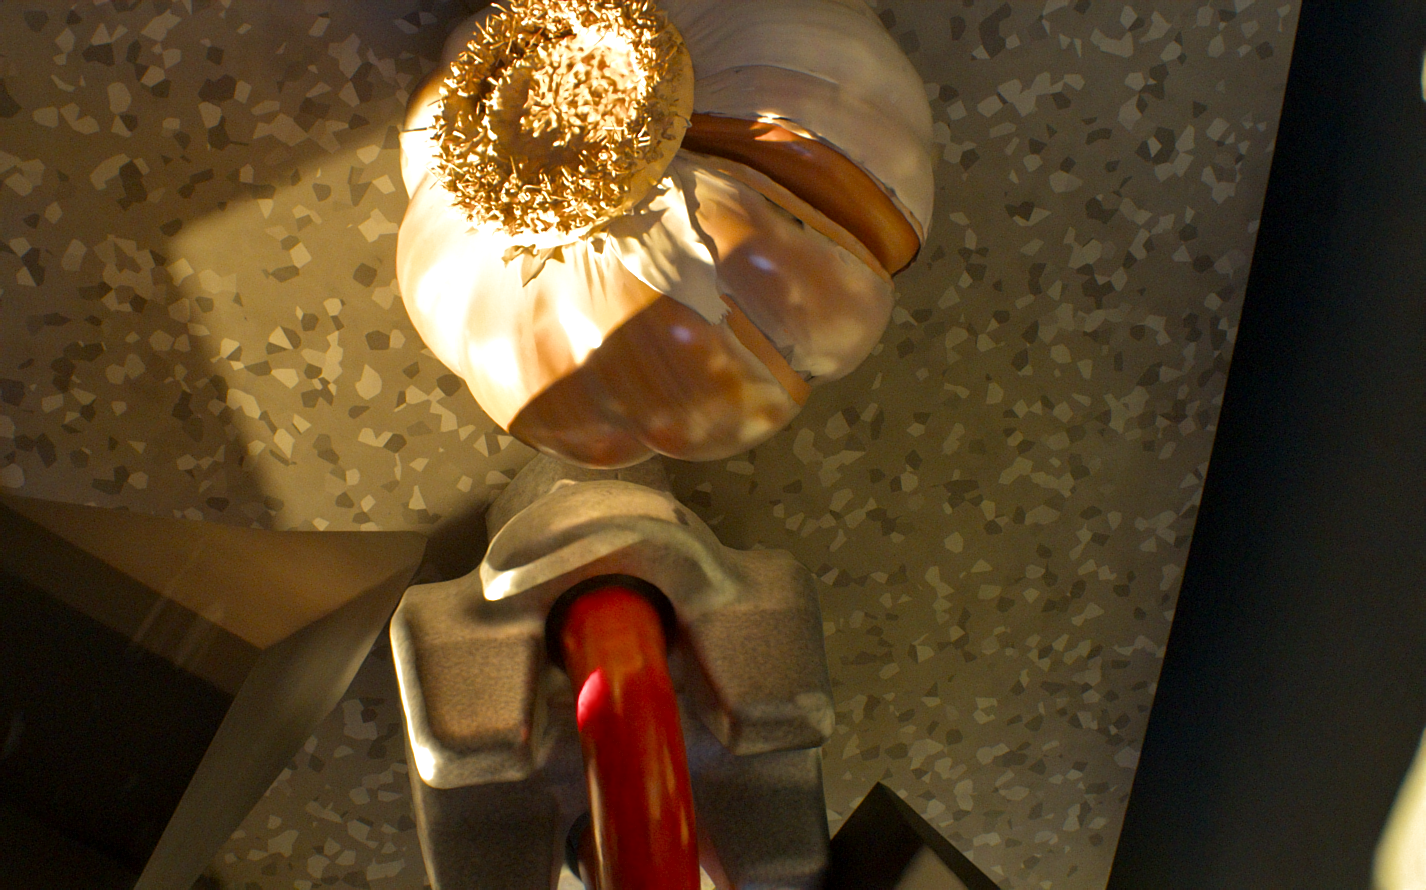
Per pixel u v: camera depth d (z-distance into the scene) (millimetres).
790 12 150
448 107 157
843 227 154
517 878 187
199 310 193
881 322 157
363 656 174
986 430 215
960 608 226
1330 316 219
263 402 199
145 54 179
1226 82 199
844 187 150
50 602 105
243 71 182
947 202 201
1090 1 192
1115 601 230
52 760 110
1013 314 208
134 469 200
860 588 222
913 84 155
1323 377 221
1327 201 219
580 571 186
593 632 182
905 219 154
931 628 227
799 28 149
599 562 186
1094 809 245
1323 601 220
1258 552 238
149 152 184
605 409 157
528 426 160
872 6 189
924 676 230
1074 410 216
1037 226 204
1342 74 214
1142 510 224
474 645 185
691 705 191
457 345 160
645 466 204
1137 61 196
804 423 211
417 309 165
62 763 110
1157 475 222
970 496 219
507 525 192
